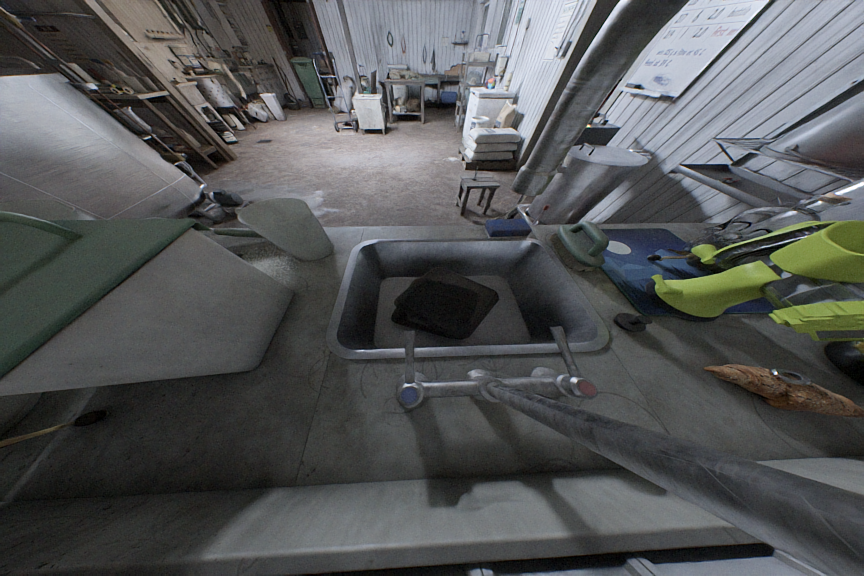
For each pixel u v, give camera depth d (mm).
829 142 559
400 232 495
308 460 218
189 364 193
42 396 254
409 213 2064
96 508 180
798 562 127
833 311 205
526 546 135
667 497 170
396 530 146
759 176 799
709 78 943
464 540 137
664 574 126
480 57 3213
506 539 137
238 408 248
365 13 4448
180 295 186
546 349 300
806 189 719
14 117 865
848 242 232
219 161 2958
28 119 896
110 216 1124
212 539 144
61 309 125
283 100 5524
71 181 1001
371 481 207
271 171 2736
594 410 251
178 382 267
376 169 2826
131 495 198
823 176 688
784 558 131
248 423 238
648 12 59
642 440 64
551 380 236
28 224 152
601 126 1166
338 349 297
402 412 248
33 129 907
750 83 829
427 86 5668
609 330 325
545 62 2098
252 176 2621
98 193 1085
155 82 2152
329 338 308
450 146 3563
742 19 834
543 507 163
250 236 452
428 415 246
